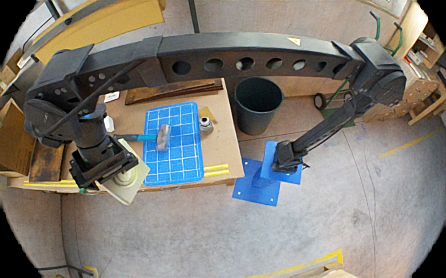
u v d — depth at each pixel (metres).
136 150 0.593
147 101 0.695
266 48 0.101
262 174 0.639
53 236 0.881
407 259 0.708
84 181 0.189
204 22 0.791
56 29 0.272
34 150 0.571
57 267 0.674
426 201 0.973
